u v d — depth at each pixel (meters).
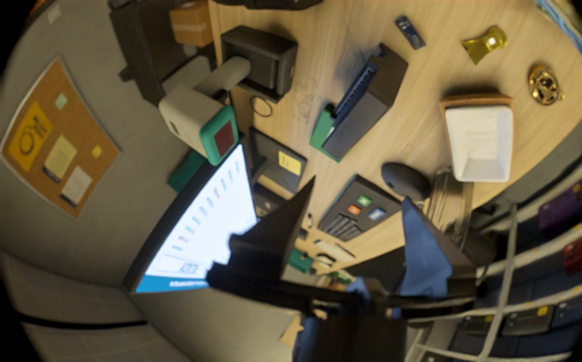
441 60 0.187
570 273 0.321
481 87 0.175
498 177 0.198
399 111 0.283
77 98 0.668
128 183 1.474
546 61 0.079
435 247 0.111
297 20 0.244
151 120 1.454
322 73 0.303
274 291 0.104
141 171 1.588
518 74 0.125
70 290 0.738
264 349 1.668
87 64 0.628
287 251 0.108
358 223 0.608
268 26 0.272
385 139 0.340
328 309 0.103
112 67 0.841
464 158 0.236
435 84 0.217
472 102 0.171
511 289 1.015
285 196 0.786
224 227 0.471
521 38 0.091
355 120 0.201
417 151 0.318
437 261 0.106
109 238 1.386
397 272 2.156
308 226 0.863
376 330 0.072
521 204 1.042
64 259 0.795
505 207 1.188
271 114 0.447
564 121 0.096
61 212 0.764
